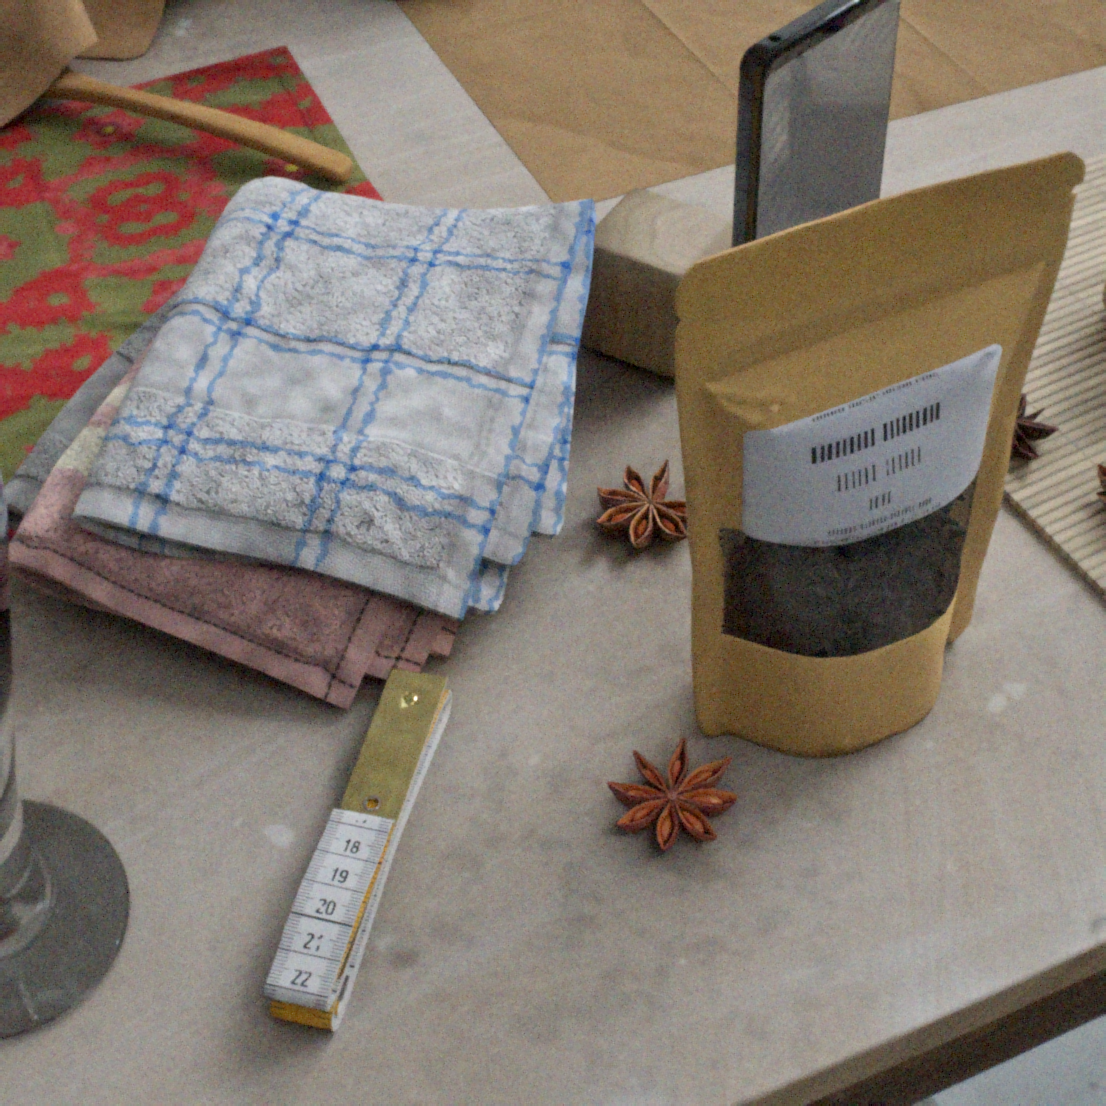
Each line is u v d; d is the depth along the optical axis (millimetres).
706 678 479
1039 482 558
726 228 585
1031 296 427
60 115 724
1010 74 727
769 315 393
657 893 464
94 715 509
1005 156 686
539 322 554
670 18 761
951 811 479
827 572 448
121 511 503
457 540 509
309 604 505
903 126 701
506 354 546
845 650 473
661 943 454
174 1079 429
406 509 508
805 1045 432
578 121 707
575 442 581
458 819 482
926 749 493
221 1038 437
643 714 504
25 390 605
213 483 508
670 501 550
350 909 441
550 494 535
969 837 473
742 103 466
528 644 523
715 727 495
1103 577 530
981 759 490
